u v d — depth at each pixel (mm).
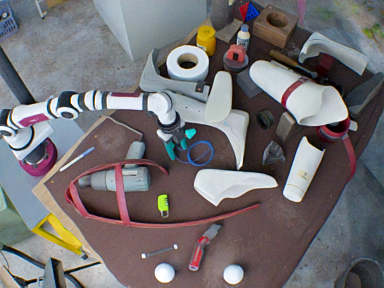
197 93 1191
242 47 1241
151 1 2067
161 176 1136
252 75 1178
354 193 1970
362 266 1642
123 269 1001
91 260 1835
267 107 1243
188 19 2403
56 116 987
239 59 1271
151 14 2163
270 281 969
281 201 1087
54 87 2378
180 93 1214
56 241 1444
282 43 1343
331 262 1790
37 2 2632
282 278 971
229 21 1349
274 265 995
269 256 1009
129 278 988
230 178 1039
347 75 1310
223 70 1323
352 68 1319
